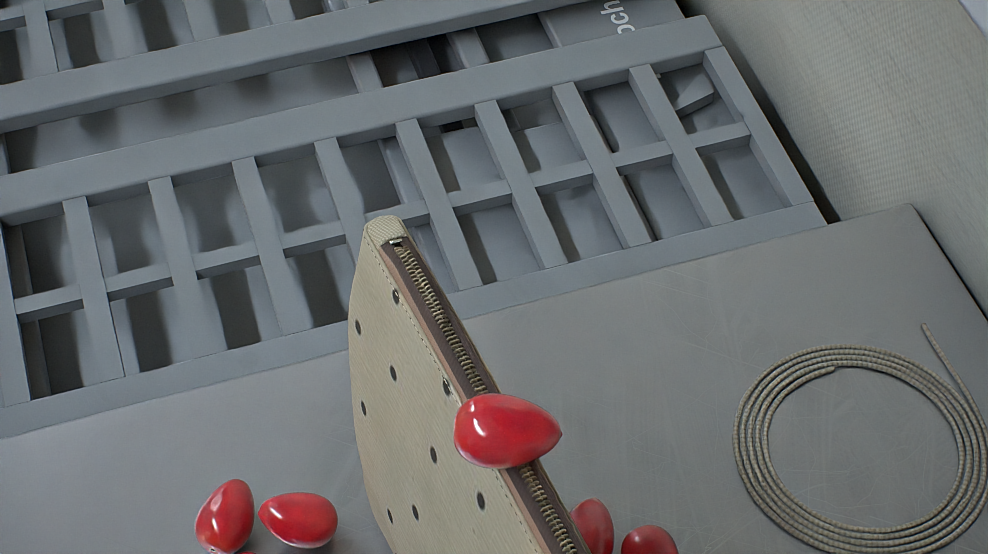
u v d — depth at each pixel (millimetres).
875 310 743
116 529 676
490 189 862
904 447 696
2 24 953
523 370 724
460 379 519
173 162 873
